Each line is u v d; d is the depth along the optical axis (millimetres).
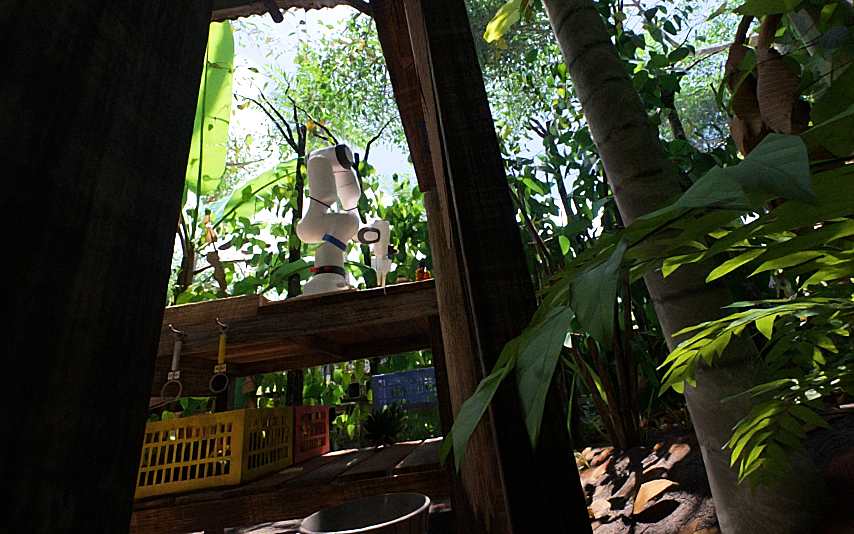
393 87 707
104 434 83
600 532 951
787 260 336
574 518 203
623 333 1512
